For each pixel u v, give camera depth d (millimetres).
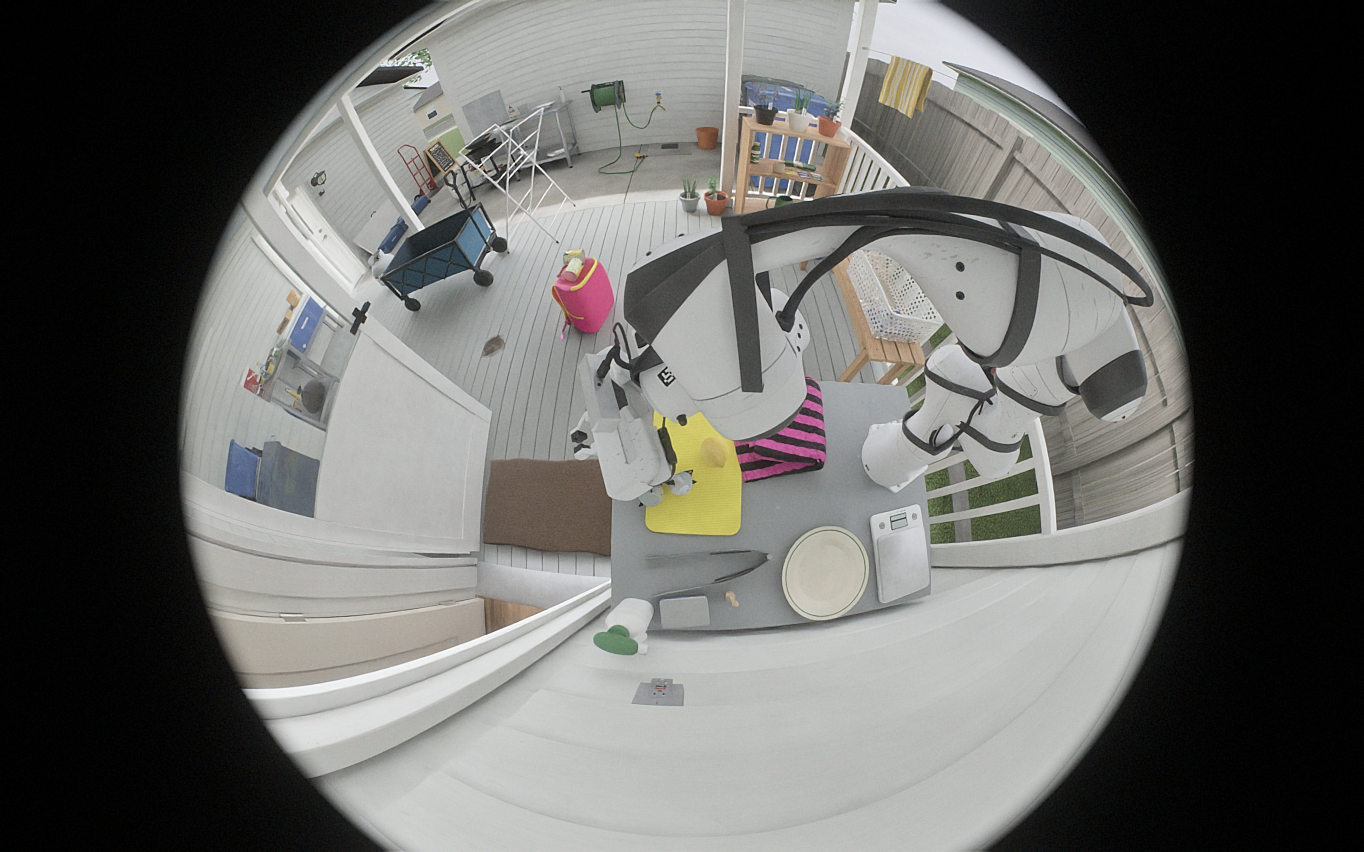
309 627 281
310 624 290
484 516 1387
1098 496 706
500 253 2022
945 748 112
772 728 245
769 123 1202
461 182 2252
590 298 1472
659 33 1123
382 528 737
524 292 1846
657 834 93
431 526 1016
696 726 262
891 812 67
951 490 992
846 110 1071
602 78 1655
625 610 521
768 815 108
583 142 2495
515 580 1304
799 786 137
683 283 179
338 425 564
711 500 692
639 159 2458
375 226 2106
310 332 1469
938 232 101
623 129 2392
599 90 1681
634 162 2434
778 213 123
